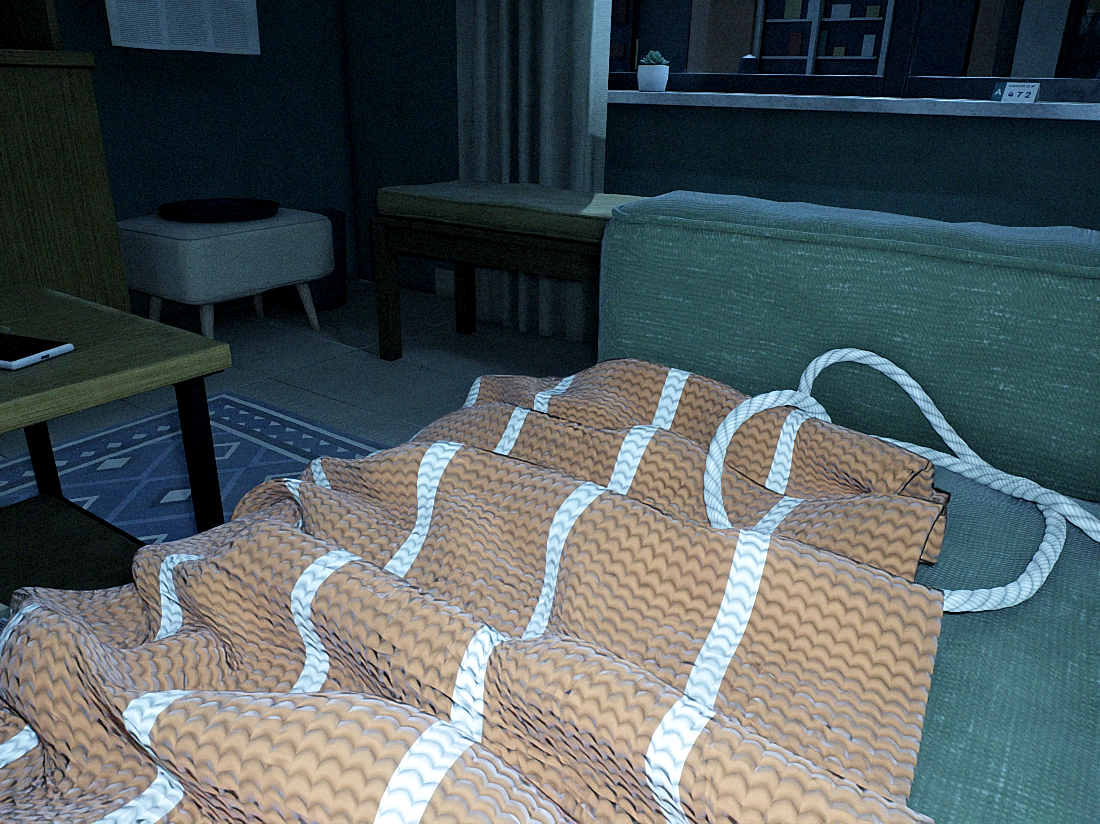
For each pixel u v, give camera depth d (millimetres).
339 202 3007
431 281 2949
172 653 379
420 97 2731
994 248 631
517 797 294
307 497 500
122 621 431
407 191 2053
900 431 691
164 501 1466
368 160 2952
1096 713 384
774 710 355
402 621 372
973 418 655
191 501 1468
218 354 878
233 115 2581
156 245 2083
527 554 456
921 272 650
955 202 1912
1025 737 367
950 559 498
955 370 652
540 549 451
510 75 2278
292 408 1908
